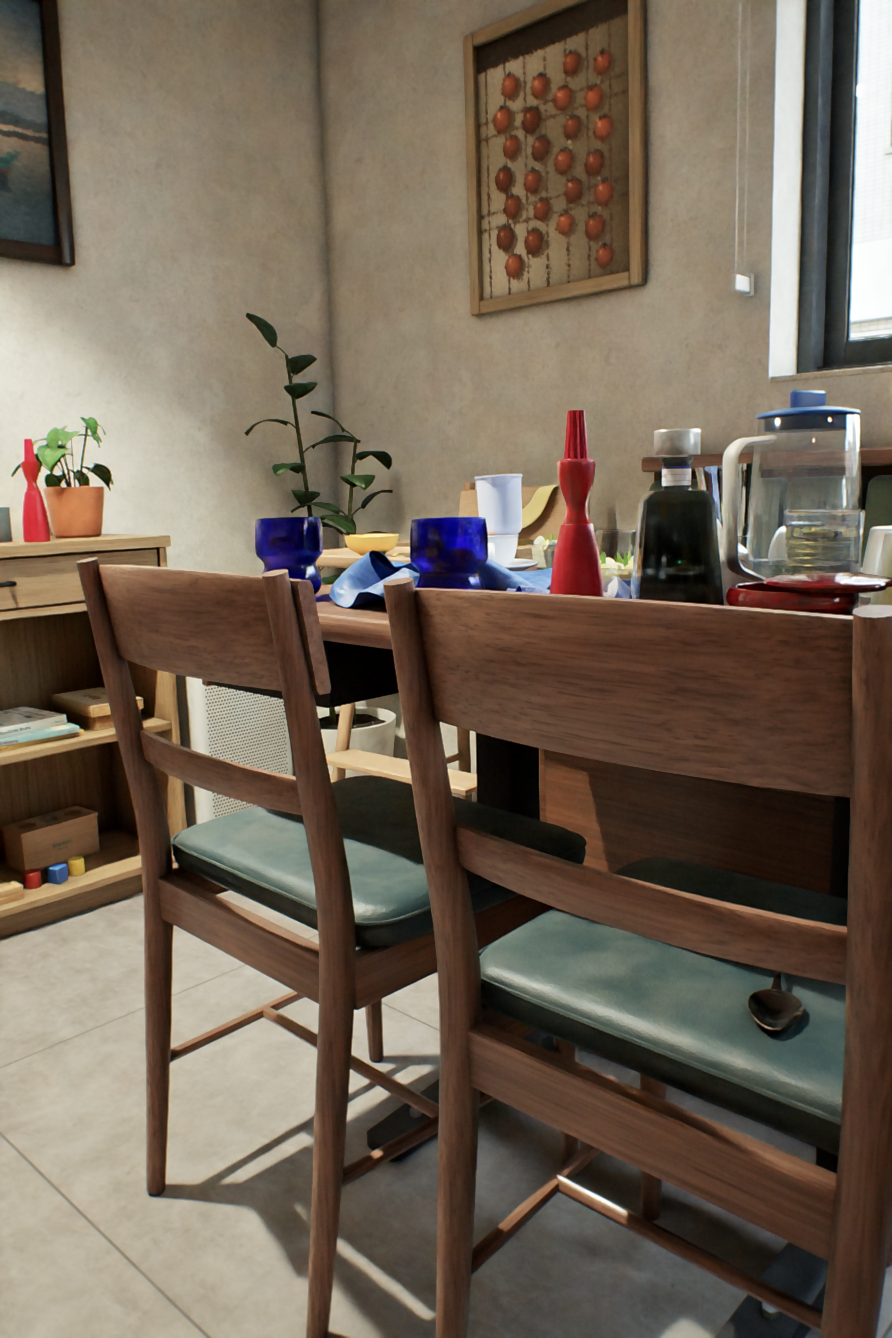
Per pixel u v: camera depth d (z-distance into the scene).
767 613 0.575
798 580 0.809
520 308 2.343
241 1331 1.054
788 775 0.597
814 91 1.934
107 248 2.310
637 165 2.058
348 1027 0.993
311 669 0.910
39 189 2.176
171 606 1.002
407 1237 1.185
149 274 2.392
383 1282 1.117
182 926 1.193
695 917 0.665
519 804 1.401
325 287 2.772
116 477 2.387
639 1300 1.082
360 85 2.586
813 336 2.013
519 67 2.237
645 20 2.024
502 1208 1.229
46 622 2.290
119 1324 1.066
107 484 2.254
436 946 0.860
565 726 0.686
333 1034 0.987
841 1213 0.640
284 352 2.507
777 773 0.600
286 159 2.636
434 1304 1.084
